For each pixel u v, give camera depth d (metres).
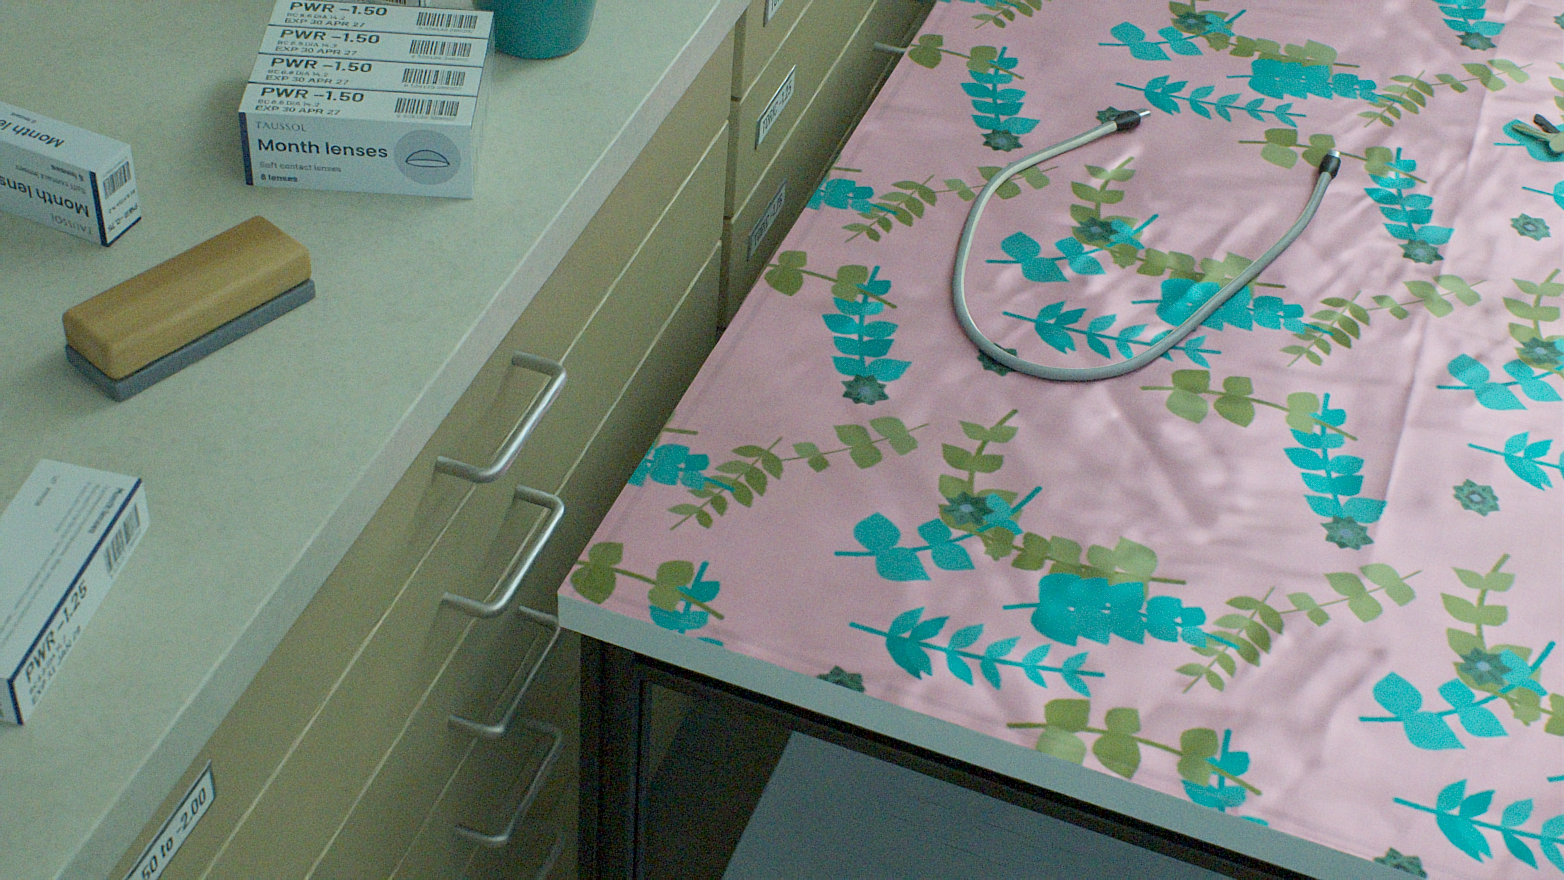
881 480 1.347
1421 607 1.296
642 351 1.536
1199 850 1.214
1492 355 1.481
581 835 1.413
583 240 1.347
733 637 1.241
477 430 1.260
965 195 1.578
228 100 1.303
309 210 1.227
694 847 2.027
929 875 1.739
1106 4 1.792
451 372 1.148
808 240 1.525
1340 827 1.168
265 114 1.208
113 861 0.929
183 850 1.034
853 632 1.250
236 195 1.233
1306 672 1.251
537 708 1.530
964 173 1.599
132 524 1.015
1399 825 1.172
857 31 1.895
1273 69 1.735
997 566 1.298
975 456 1.369
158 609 0.996
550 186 1.260
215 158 1.258
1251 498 1.358
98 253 1.186
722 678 1.252
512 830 1.427
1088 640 1.258
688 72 1.401
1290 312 1.501
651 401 1.593
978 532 1.319
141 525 1.025
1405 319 1.504
